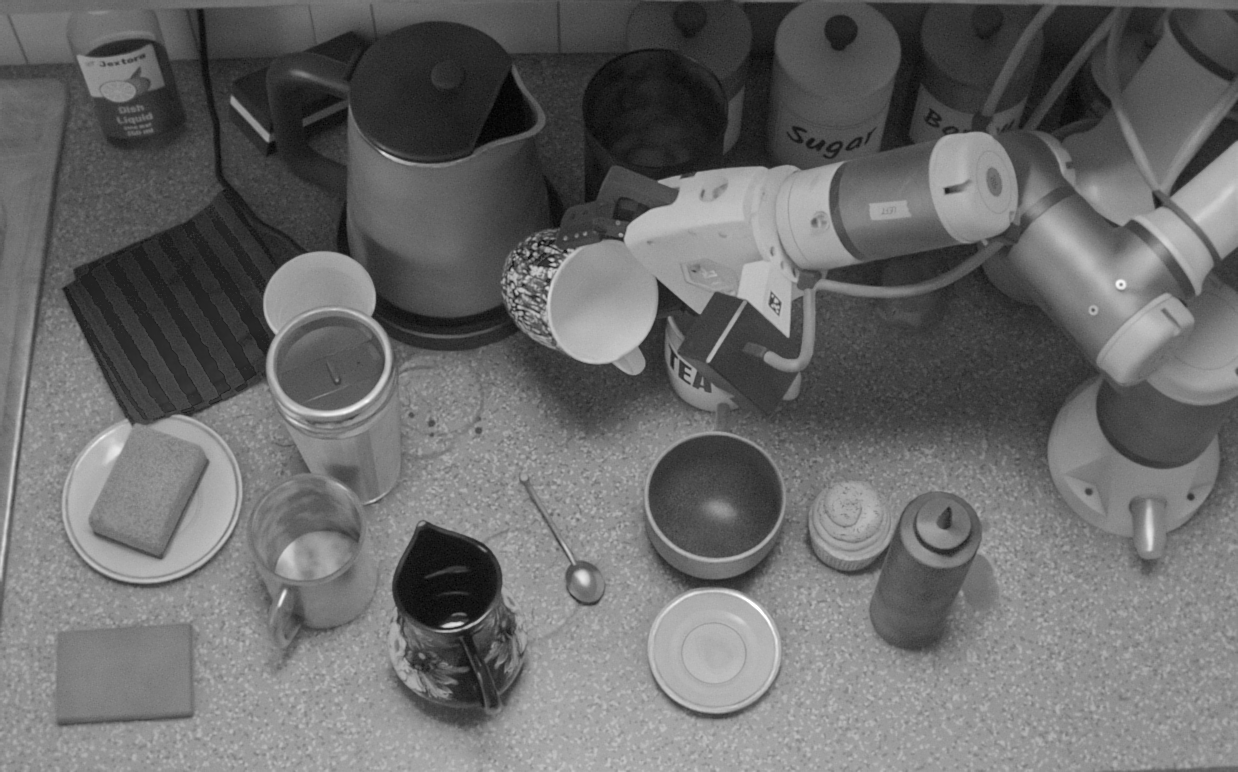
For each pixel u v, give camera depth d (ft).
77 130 5.272
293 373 4.390
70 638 4.599
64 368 4.955
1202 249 3.847
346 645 4.639
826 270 4.164
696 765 4.515
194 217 5.113
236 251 5.069
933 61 4.852
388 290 4.862
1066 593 4.698
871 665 4.620
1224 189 3.841
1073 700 4.581
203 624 4.659
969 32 4.881
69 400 4.916
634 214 4.214
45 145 5.238
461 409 4.908
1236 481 4.826
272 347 4.351
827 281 4.034
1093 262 3.857
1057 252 3.886
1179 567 4.727
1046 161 3.988
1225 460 4.851
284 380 4.382
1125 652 4.632
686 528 4.745
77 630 4.612
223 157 5.231
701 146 4.846
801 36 4.874
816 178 3.940
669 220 4.087
